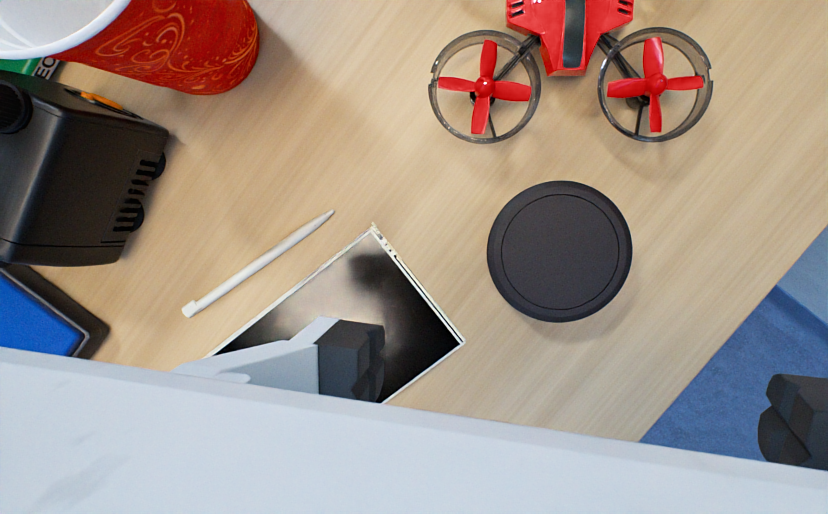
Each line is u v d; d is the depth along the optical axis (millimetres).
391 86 237
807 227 236
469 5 232
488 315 245
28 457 53
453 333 244
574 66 207
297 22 235
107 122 196
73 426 58
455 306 245
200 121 241
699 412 1005
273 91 239
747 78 231
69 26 190
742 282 239
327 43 236
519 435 61
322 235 244
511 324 245
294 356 99
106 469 52
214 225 245
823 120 232
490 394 248
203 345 250
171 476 51
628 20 208
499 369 247
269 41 237
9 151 180
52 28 180
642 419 247
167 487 50
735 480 54
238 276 242
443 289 244
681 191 237
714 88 232
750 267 239
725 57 231
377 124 238
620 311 242
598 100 234
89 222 210
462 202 240
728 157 235
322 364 104
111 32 142
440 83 212
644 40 215
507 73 218
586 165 237
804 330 973
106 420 60
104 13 130
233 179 243
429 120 237
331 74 237
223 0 186
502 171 238
